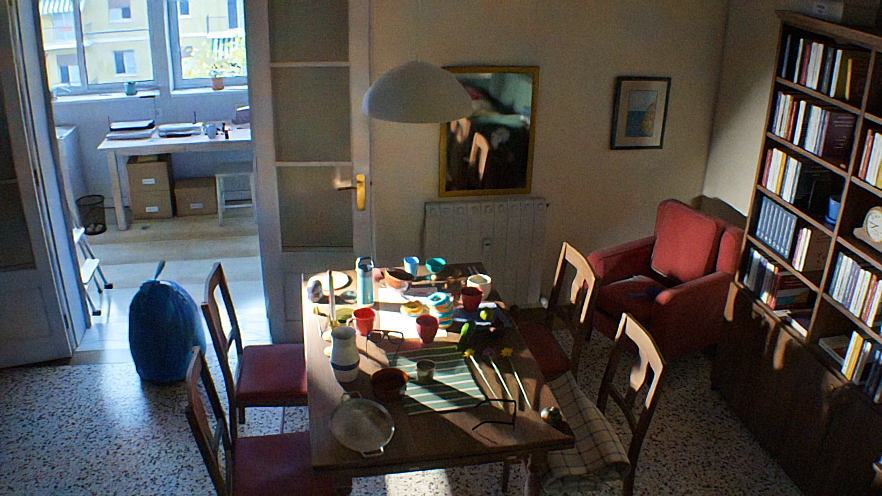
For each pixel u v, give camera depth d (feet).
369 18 11.824
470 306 10.489
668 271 13.976
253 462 8.935
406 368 9.257
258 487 8.495
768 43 12.261
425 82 7.988
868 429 8.901
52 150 12.781
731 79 13.557
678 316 12.621
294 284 13.672
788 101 10.513
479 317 10.488
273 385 10.474
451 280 11.406
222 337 10.476
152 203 19.630
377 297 10.953
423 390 8.842
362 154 12.674
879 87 8.711
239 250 18.112
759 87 12.675
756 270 11.702
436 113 7.942
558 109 13.584
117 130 18.811
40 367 13.050
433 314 10.118
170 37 19.512
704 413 12.521
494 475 11.046
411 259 11.498
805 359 10.262
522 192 14.054
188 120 20.036
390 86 8.037
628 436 11.946
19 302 12.582
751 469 11.146
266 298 14.971
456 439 8.026
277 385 10.475
